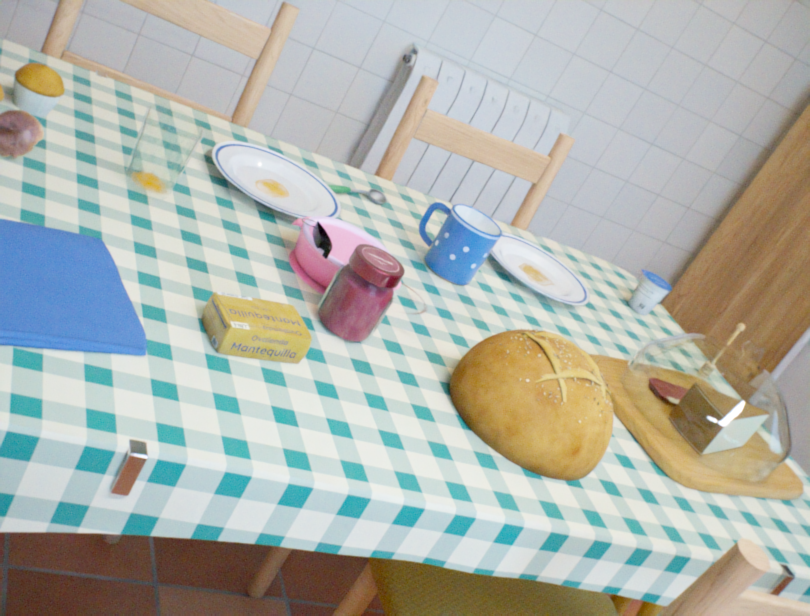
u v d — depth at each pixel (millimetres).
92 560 1672
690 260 3627
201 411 884
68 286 935
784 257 3156
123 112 1353
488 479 1026
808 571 1212
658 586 1118
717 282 3368
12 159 1095
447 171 2961
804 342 2844
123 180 1184
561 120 2997
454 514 953
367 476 925
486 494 1000
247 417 910
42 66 1199
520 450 1069
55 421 781
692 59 3135
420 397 1099
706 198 3479
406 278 1355
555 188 3272
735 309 3270
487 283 1489
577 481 1115
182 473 825
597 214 3384
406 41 2832
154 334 948
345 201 1483
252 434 892
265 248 1219
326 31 2749
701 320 3384
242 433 886
